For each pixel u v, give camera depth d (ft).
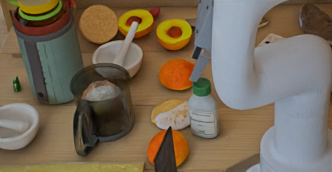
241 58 2.916
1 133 4.316
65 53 4.310
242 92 3.096
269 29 4.949
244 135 4.188
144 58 4.826
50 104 4.552
